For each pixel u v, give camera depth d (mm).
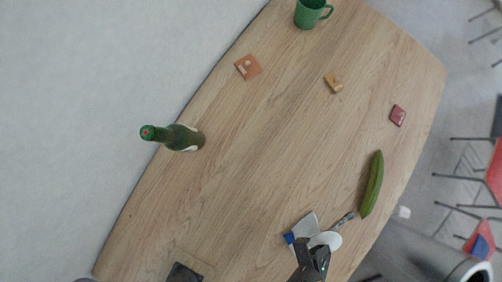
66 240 275
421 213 1172
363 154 466
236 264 437
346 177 460
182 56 345
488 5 1426
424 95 485
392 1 1366
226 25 412
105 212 380
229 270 435
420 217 1169
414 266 635
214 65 492
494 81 1299
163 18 242
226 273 434
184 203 454
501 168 774
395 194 455
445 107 1261
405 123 475
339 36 502
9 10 75
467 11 1391
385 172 461
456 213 1165
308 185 459
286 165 464
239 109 478
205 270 422
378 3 1359
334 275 432
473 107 1264
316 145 469
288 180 460
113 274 427
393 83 488
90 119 225
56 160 195
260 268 436
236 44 497
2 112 105
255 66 481
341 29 505
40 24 105
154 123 395
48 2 101
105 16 162
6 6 71
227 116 476
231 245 443
